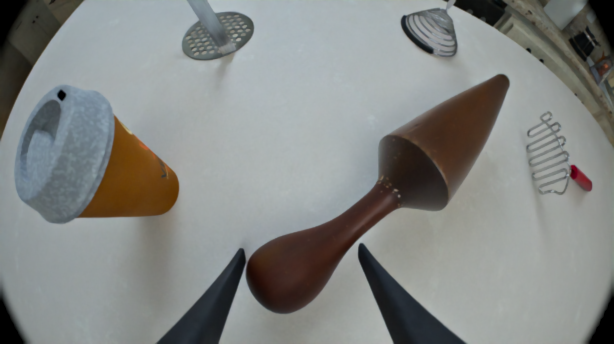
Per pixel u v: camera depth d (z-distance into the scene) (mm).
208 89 204
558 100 264
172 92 202
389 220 180
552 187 204
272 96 205
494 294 163
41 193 50
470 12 423
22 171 51
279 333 149
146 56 215
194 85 205
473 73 241
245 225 171
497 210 188
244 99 203
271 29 233
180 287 153
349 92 212
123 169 94
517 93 244
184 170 180
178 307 148
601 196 215
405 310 73
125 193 100
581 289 158
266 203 177
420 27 257
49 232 147
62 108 59
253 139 192
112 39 226
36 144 58
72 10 607
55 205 58
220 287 94
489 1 364
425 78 227
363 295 161
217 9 242
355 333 152
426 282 166
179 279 155
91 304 135
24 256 128
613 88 378
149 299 146
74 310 128
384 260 170
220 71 211
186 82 206
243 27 232
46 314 114
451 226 181
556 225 188
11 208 140
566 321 143
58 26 1095
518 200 193
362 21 248
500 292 163
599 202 210
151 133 188
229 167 184
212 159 185
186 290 153
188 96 201
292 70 216
